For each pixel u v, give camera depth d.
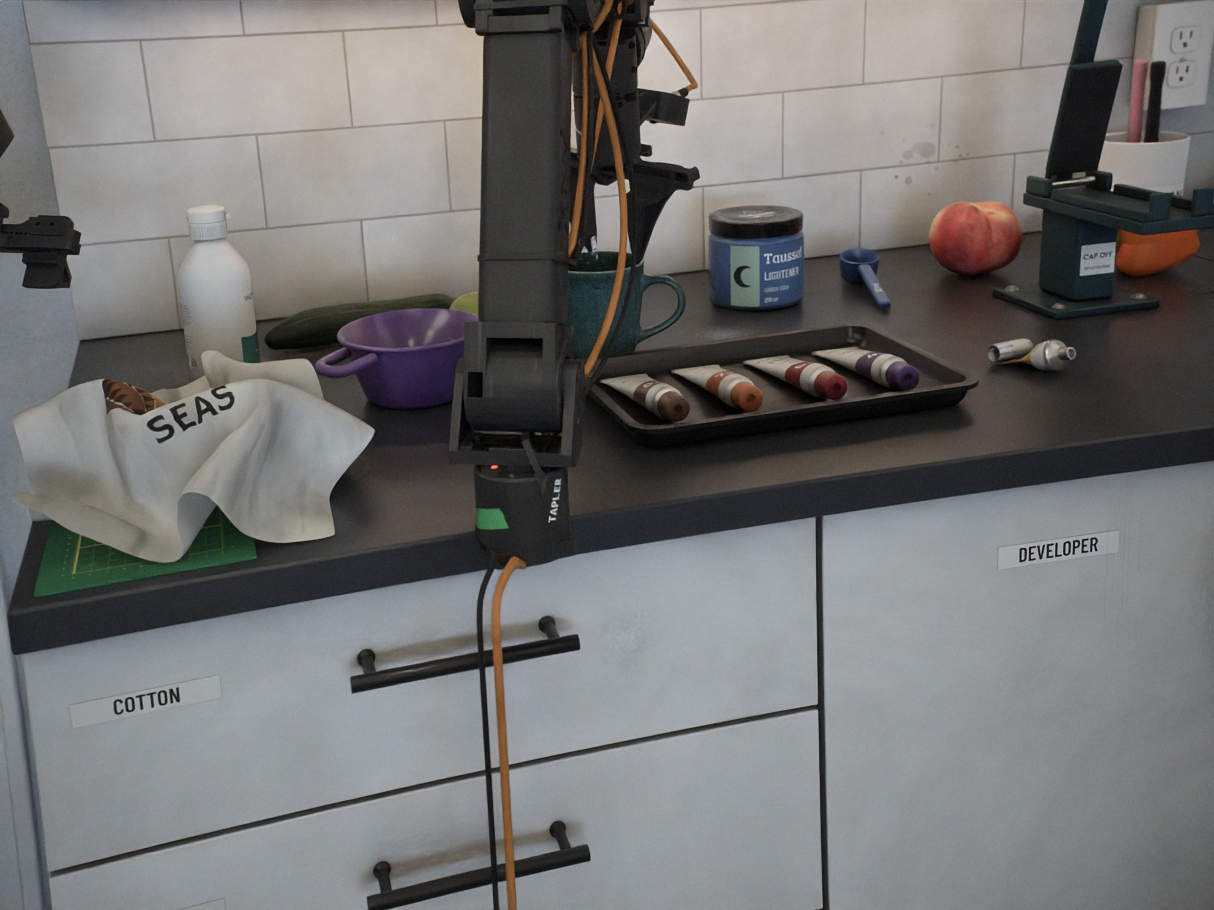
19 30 1.348
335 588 0.891
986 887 1.116
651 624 0.981
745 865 1.052
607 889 1.025
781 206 1.455
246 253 1.447
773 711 1.026
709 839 1.038
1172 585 1.092
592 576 0.959
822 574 1.010
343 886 0.966
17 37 1.349
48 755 0.886
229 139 1.414
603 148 1.161
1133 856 1.146
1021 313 1.353
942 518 1.024
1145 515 1.069
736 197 1.579
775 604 1.004
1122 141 1.636
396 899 0.937
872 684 1.043
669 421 1.086
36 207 1.390
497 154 0.859
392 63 1.438
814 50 1.560
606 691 0.985
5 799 1.521
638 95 1.169
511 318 0.852
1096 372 1.170
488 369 0.850
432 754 0.959
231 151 1.417
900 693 1.052
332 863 0.959
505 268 0.854
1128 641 1.094
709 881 1.047
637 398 1.109
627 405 1.129
